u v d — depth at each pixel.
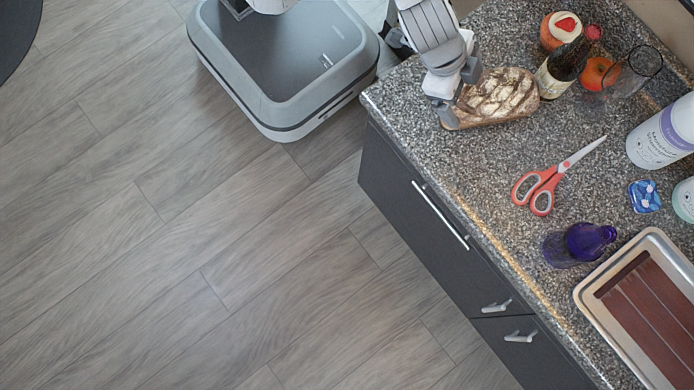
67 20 2.176
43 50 2.151
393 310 1.963
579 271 1.096
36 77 2.129
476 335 1.947
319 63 1.852
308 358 1.930
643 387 1.054
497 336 1.658
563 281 1.092
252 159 2.069
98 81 2.127
